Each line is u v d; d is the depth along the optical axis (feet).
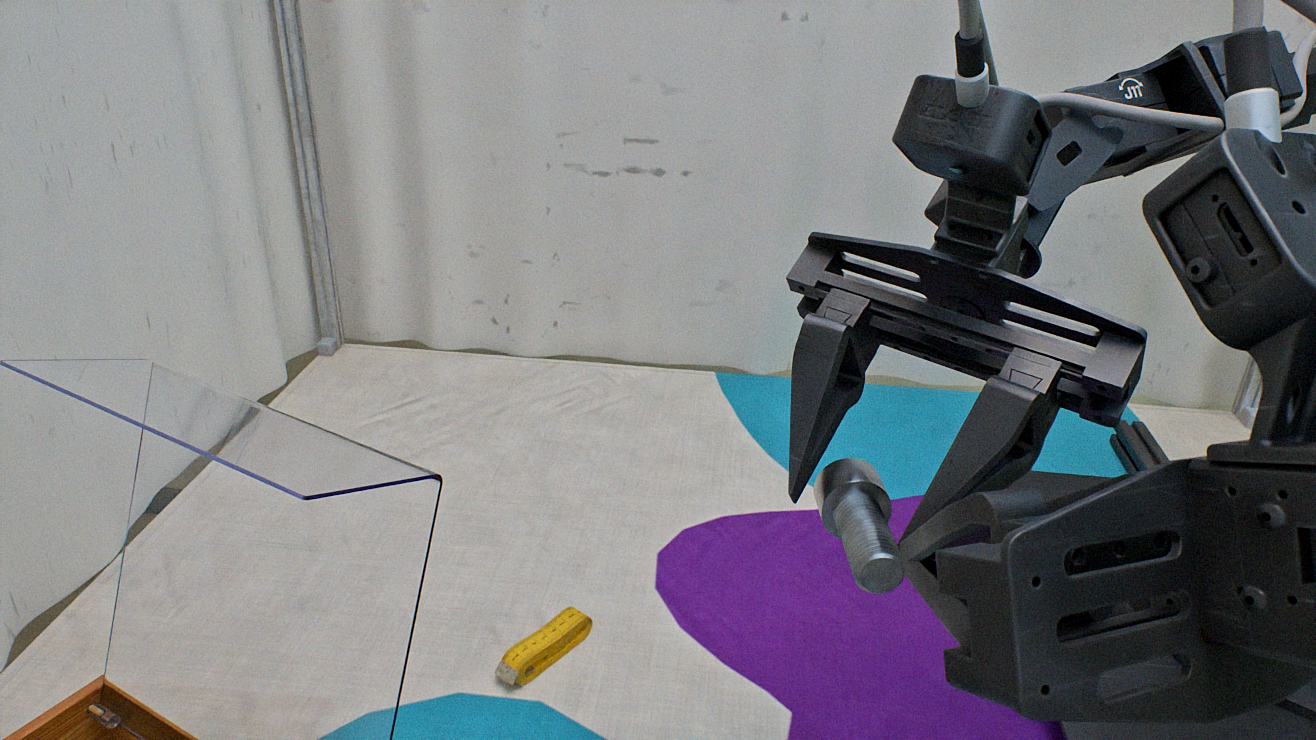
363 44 3.488
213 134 3.143
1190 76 1.443
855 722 2.250
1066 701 0.715
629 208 3.643
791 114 3.397
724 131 3.474
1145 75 1.458
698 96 3.425
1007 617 0.704
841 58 3.342
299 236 3.747
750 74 3.382
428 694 2.292
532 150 3.554
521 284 3.798
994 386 1.211
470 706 2.262
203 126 3.087
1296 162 0.738
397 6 3.407
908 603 2.633
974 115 1.098
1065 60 3.244
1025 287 1.249
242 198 3.308
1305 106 1.560
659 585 2.672
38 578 2.481
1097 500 0.740
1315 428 0.729
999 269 1.263
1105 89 1.432
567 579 2.684
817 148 3.488
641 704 2.281
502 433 3.387
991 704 2.313
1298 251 0.677
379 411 3.503
